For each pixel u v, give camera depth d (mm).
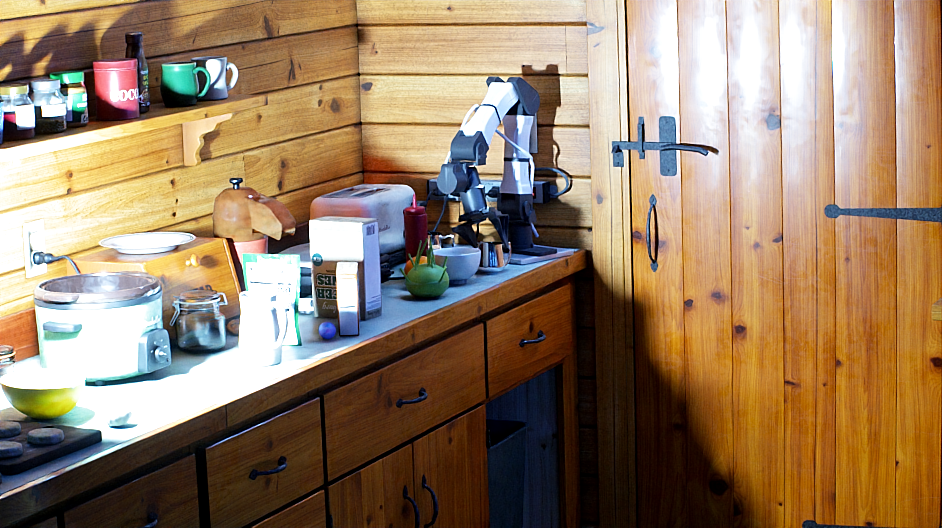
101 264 4711
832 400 5567
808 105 5466
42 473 3729
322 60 5812
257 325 4499
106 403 4235
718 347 5674
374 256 4969
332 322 4950
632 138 5678
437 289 5169
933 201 5372
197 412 4139
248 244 5019
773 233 5561
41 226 4716
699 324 5685
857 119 5419
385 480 4847
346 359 4632
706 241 5640
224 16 5363
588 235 5796
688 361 5715
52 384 4075
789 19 5449
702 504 5764
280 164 5639
